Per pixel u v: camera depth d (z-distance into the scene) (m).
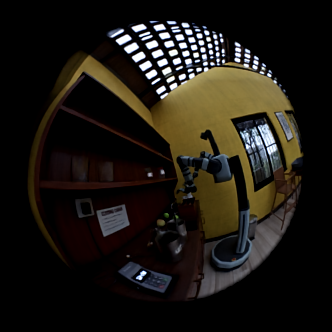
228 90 1.101
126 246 0.328
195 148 1.287
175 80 1.431
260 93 0.698
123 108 0.512
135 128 0.781
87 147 0.359
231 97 1.078
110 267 0.131
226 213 0.946
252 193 0.812
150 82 1.234
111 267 0.134
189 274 0.111
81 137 0.290
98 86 0.274
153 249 0.305
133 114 0.601
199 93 1.360
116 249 0.279
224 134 1.123
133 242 0.377
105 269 0.107
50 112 0.124
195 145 1.292
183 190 0.820
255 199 0.763
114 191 0.463
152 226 0.605
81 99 0.284
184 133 1.386
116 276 0.080
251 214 0.682
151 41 0.423
